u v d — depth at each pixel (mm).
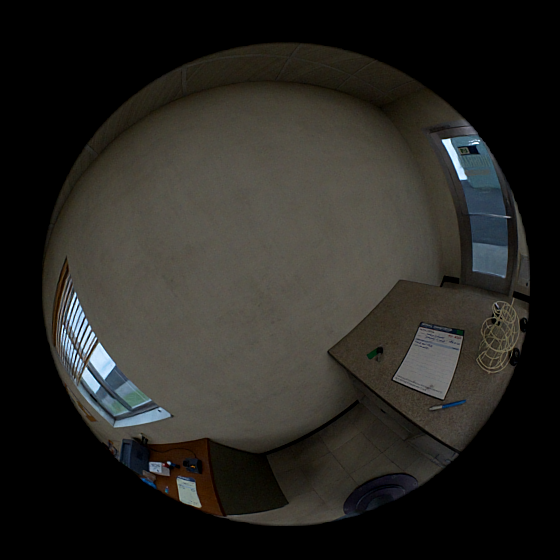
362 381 435
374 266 697
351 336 667
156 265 377
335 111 470
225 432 566
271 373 589
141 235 336
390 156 671
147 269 365
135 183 272
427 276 1037
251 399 580
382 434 566
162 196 339
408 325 511
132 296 350
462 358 209
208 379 495
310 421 784
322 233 563
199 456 359
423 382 273
